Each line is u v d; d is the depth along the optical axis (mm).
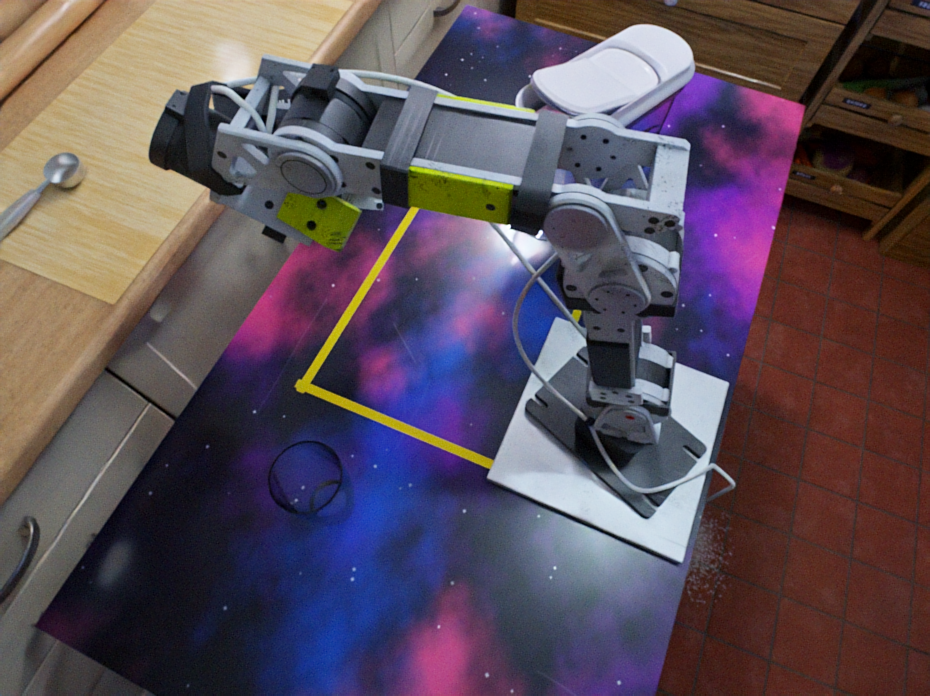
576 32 1561
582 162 408
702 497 745
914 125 1509
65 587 686
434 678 651
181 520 722
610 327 484
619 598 691
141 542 710
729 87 1079
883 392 1647
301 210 449
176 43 897
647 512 712
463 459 762
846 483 1530
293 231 462
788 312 1757
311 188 401
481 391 804
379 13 1051
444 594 690
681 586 698
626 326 476
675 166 371
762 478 1533
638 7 1446
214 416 782
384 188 386
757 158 1002
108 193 766
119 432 789
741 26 1390
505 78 1079
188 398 914
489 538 719
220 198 443
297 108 384
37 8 881
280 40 903
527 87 737
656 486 727
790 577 1426
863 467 1550
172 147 428
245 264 942
